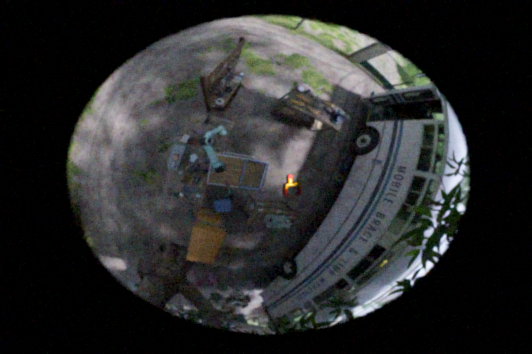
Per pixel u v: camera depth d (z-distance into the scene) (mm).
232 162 1819
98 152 1723
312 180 3423
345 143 3470
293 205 3448
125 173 2099
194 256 1974
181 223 2740
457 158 1024
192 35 1494
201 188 1925
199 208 2726
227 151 2689
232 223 3103
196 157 1799
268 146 2899
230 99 2381
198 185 1902
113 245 2167
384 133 2500
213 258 2093
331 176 3577
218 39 1759
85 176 1659
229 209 2518
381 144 2544
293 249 3952
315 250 3059
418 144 1706
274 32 1995
